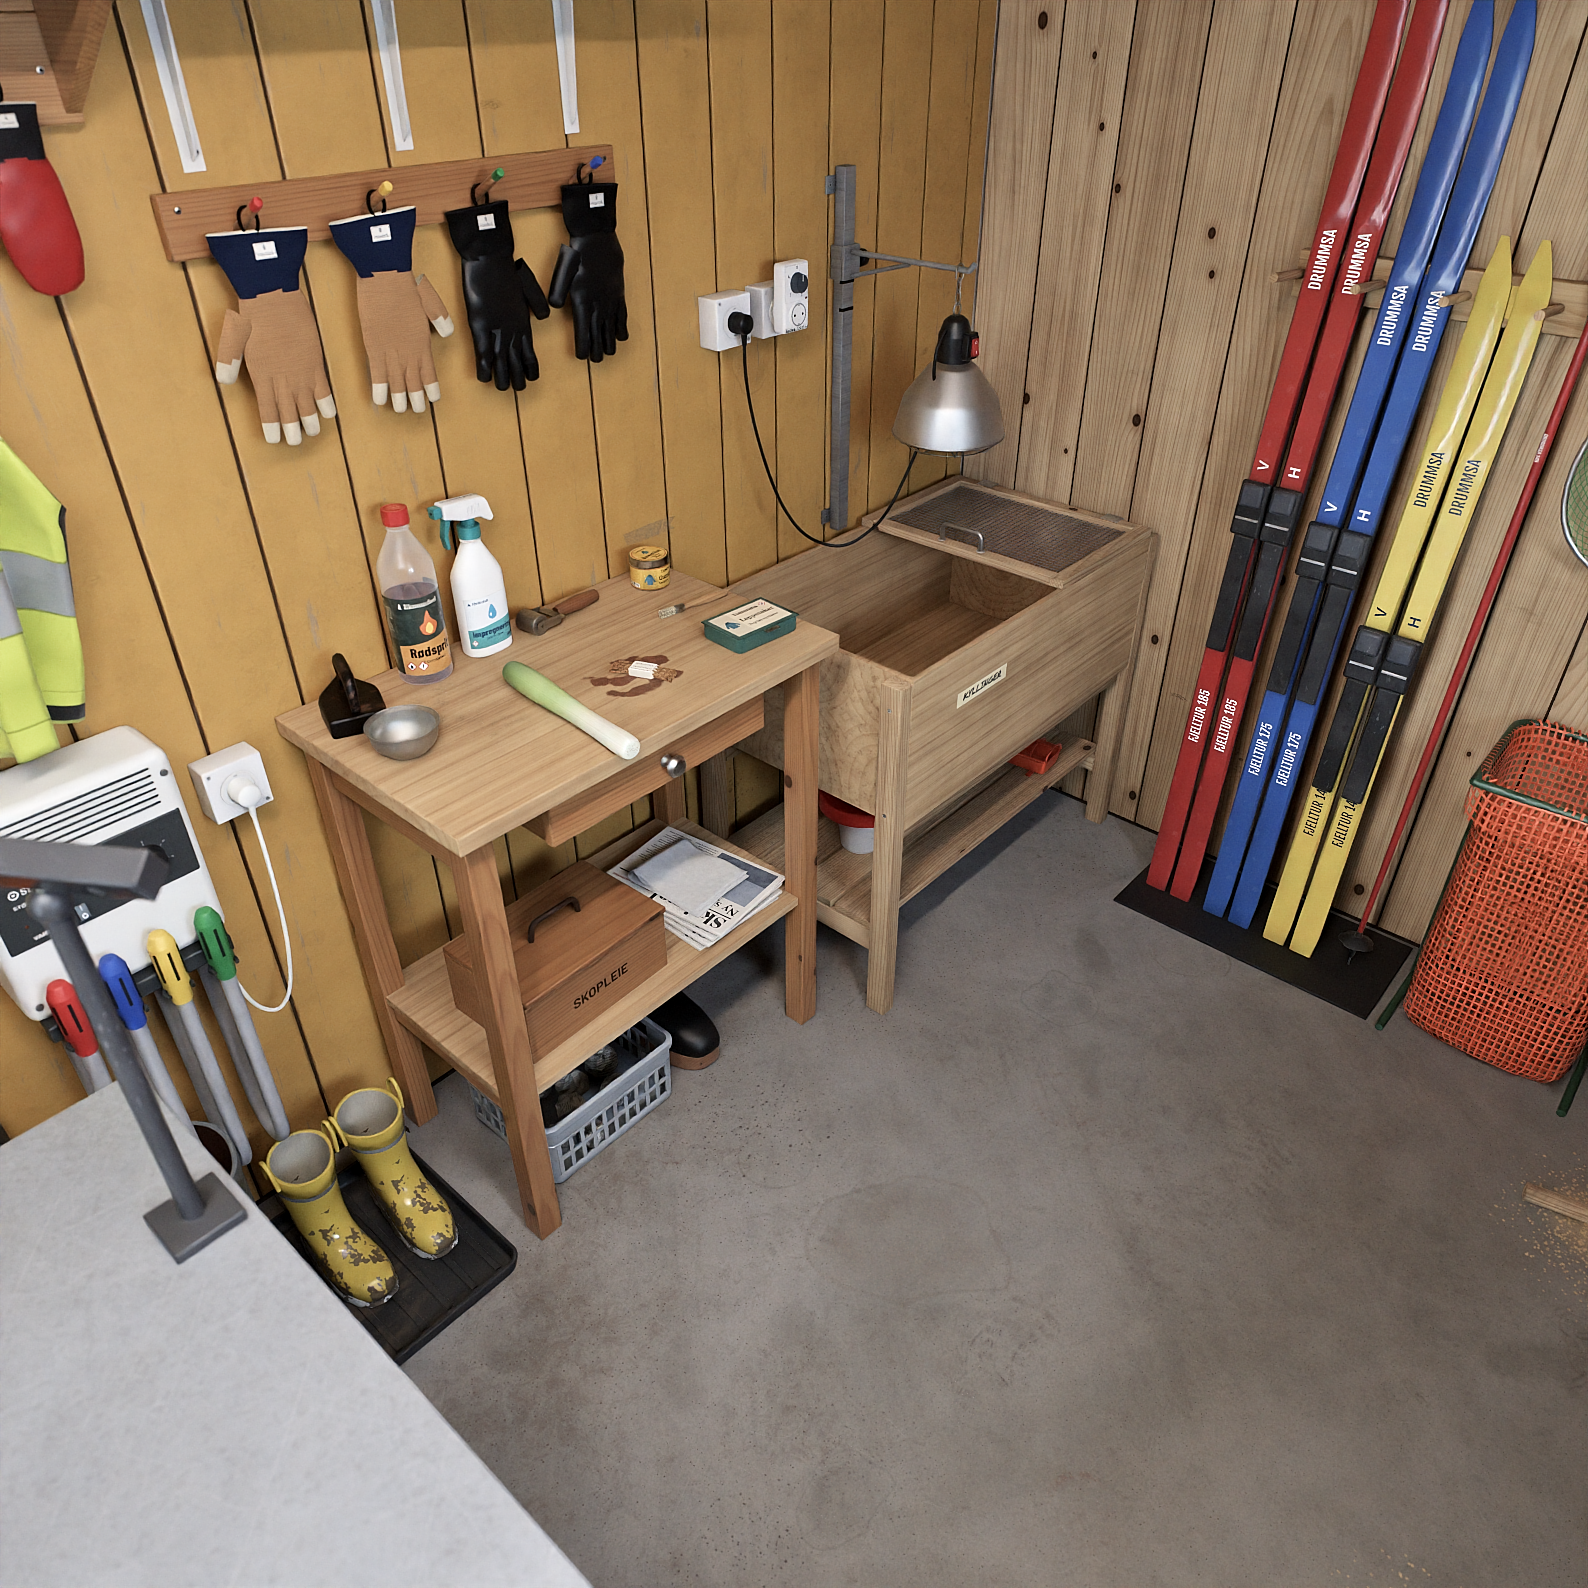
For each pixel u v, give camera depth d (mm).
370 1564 774
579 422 1923
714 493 2224
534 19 1610
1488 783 2011
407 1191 1945
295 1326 911
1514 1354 1807
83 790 1426
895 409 2549
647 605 2005
